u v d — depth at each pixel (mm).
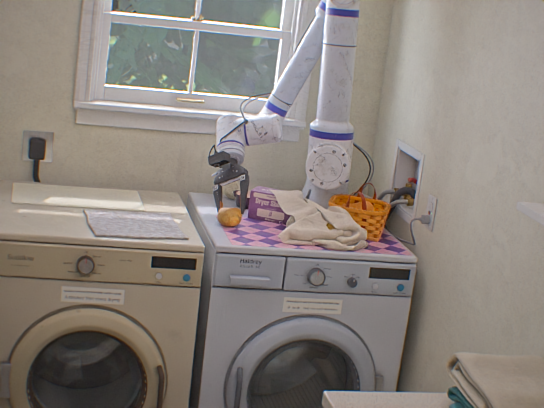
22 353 3156
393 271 3396
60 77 3773
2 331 3169
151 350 3246
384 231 3689
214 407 3389
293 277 3326
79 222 3316
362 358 3409
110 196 3691
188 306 3281
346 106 3576
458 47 3320
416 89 3677
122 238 3202
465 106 3238
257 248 3281
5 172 3816
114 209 3527
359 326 3428
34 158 3786
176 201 3759
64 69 3769
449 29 3404
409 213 3671
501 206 2938
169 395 3344
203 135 3945
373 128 4085
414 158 3838
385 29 3994
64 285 3176
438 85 3473
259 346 3321
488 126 3060
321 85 3575
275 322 3368
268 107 3745
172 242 3230
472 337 3067
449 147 3346
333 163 3577
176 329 3292
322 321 3364
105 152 3880
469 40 3235
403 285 3418
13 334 3179
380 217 3510
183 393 3353
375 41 3997
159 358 3268
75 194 3655
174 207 3669
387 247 3479
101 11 3780
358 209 3501
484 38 3123
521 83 2859
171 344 3301
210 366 3349
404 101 3792
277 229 3527
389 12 3980
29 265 3130
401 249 3476
